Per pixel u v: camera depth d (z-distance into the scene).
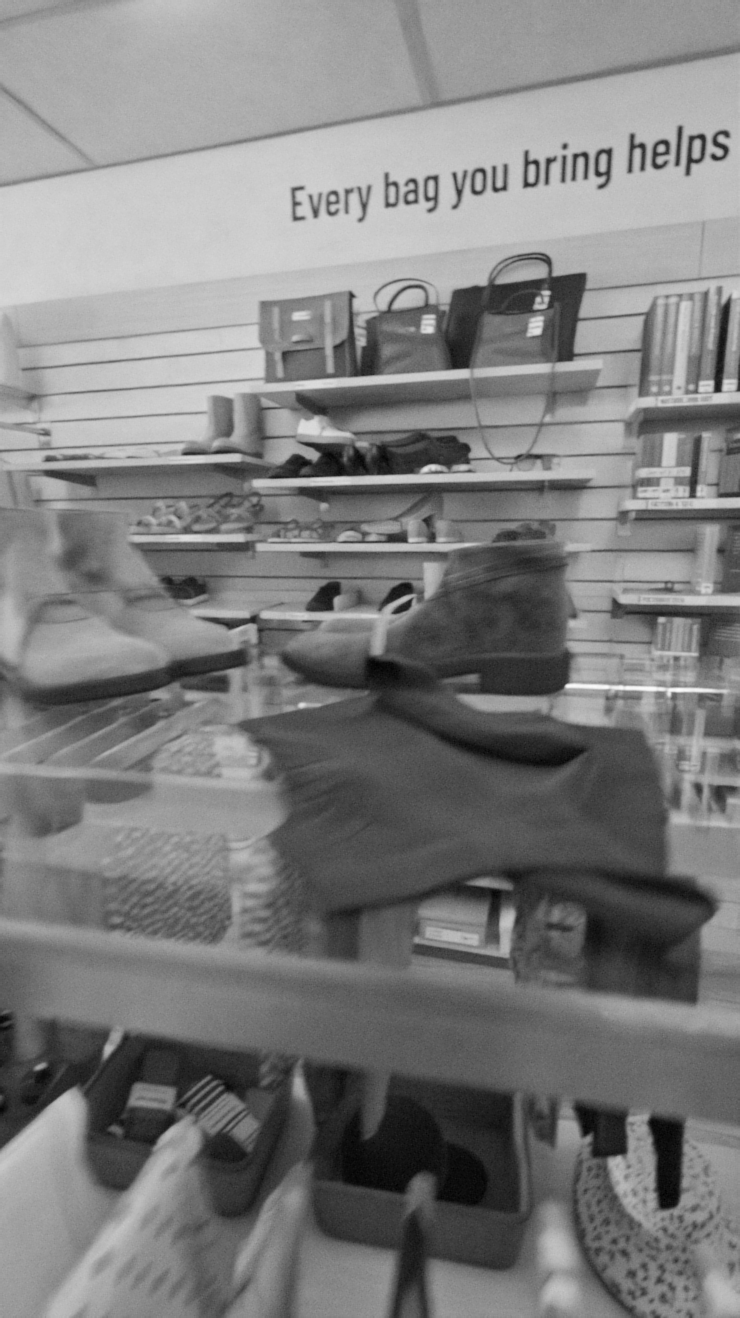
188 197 2.119
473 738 0.373
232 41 1.618
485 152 1.865
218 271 2.144
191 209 2.125
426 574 1.879
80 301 2.266
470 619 0.522
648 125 1.749
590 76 1.745
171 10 1.522
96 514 0.629
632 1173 0.951
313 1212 1.032
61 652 0.503
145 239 2.187
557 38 1.617
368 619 0.685
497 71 1.731
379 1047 0.362
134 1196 0.314
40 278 2.320
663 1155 0.681
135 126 1.951
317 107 1.871
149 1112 1.131
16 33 1.587
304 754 0.362
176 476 2.321
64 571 0.651
